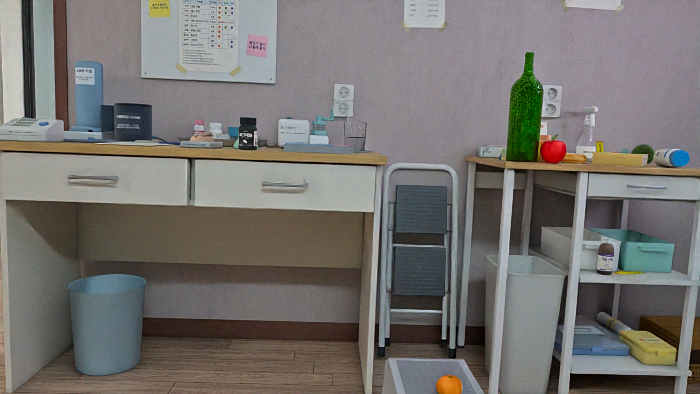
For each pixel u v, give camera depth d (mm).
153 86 1963
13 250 1576
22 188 1509
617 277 1637
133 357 1785
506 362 1684
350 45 1971
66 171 1508
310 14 1953
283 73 1974
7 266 1551
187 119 1981
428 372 1381
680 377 1670
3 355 1850
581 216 1599
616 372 1656
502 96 2011
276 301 2073
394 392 1301
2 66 3743
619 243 1709
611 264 1652
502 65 1998
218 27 1932
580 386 1791
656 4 1992
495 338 1634
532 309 1651
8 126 1511
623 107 2032
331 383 1740
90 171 1510
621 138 2045
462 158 2033
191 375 1757
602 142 2032
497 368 1645
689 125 2049
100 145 1492
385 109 2002
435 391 1280
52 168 1506
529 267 1893
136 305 1765
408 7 1961
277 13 1949
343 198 1544
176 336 2074
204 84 1969
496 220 2066
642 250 1692
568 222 2076
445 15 1970
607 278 1621
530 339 1667
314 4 1950
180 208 1978
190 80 1965
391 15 1963
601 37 1999
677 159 1611
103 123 1849
